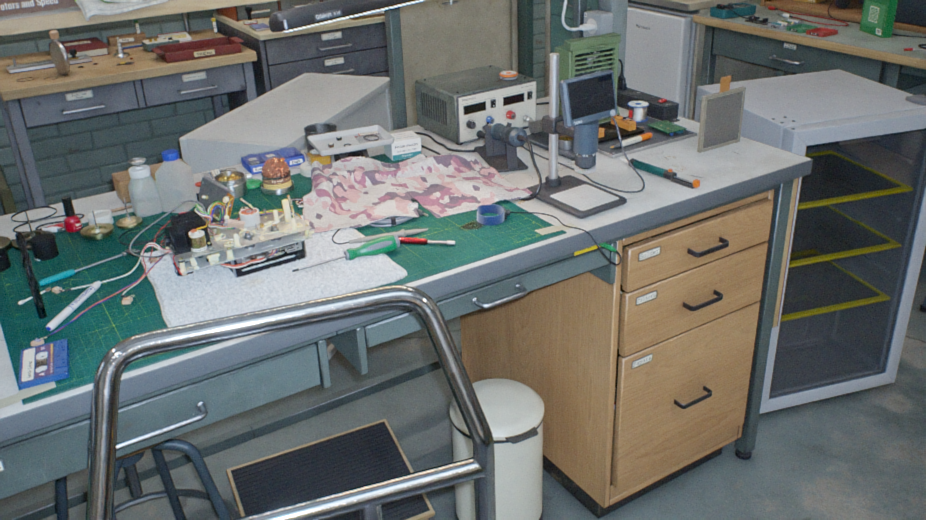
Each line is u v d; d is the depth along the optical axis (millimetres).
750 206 1897
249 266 1487
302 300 1376
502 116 2083
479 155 1992
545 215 1668
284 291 1403
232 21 3242
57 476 1236
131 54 3034
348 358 1508
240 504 2052
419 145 1981
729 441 2222
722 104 1942
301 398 2592
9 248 1595
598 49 2104
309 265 1469
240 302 1373
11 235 1663
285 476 2122
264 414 2526
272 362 1365
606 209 1667
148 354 1108
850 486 2174
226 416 1355
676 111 2184
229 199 1532
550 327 2015
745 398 2157
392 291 1197
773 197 1955
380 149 2053
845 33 3019
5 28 1433
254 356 1303
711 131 1954
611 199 1693
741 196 1810
